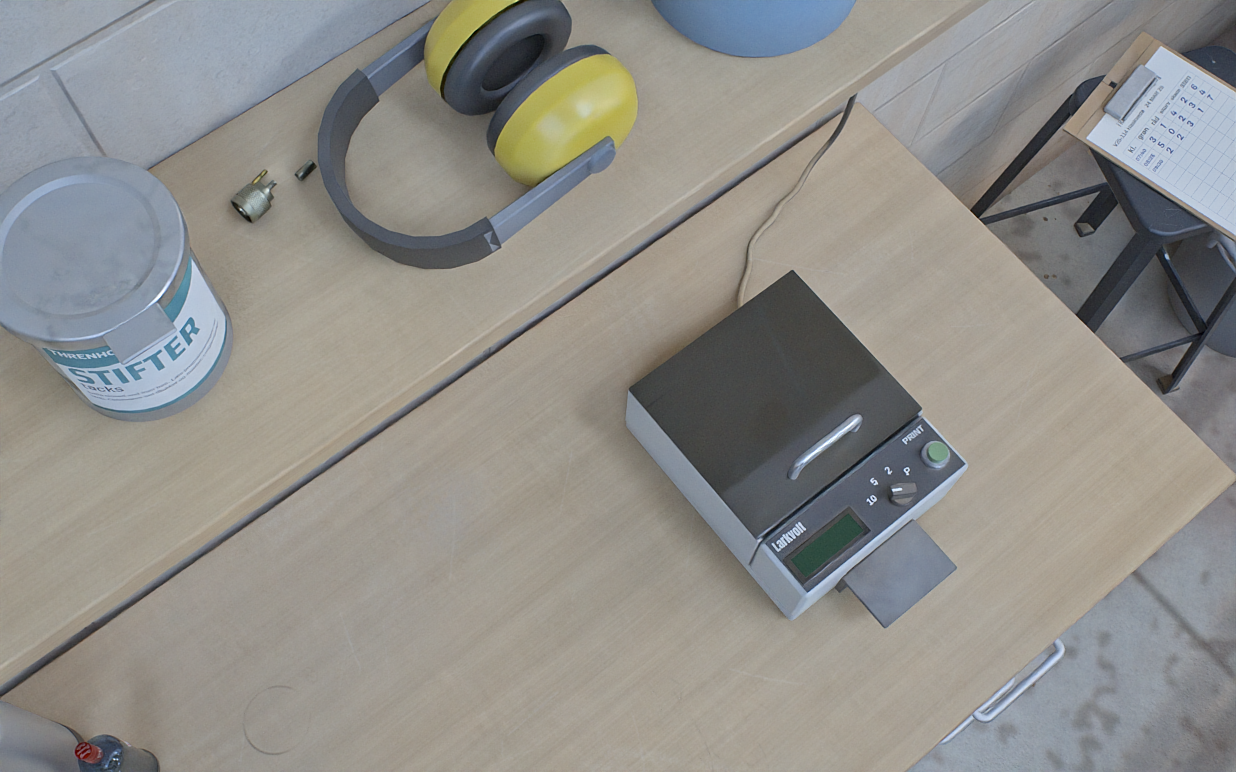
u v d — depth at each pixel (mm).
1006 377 1429
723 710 1283
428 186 835
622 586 1329
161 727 1264
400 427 1390
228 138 845
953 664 1306
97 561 736
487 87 851
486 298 805
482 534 1346
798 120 864
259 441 766
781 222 1498
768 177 1520
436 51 806
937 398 1417
